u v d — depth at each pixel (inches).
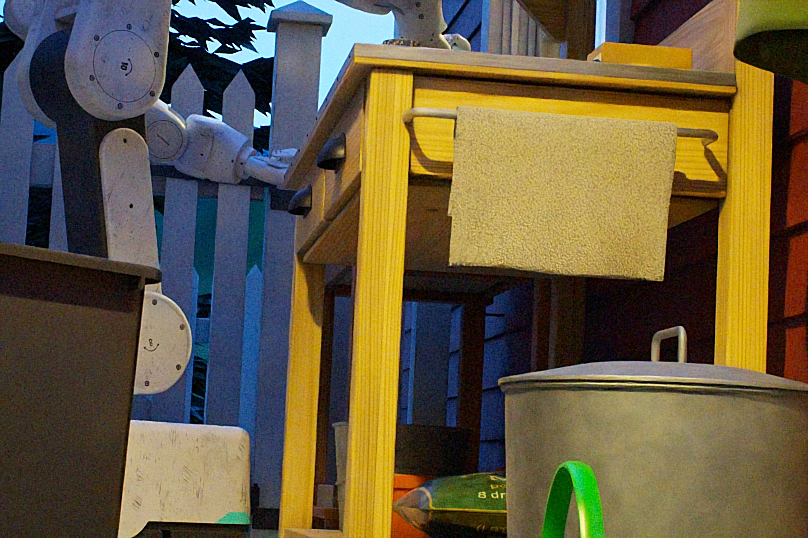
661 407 63.53
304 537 96.50
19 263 67.88
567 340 112.81
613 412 64.01
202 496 107.89
